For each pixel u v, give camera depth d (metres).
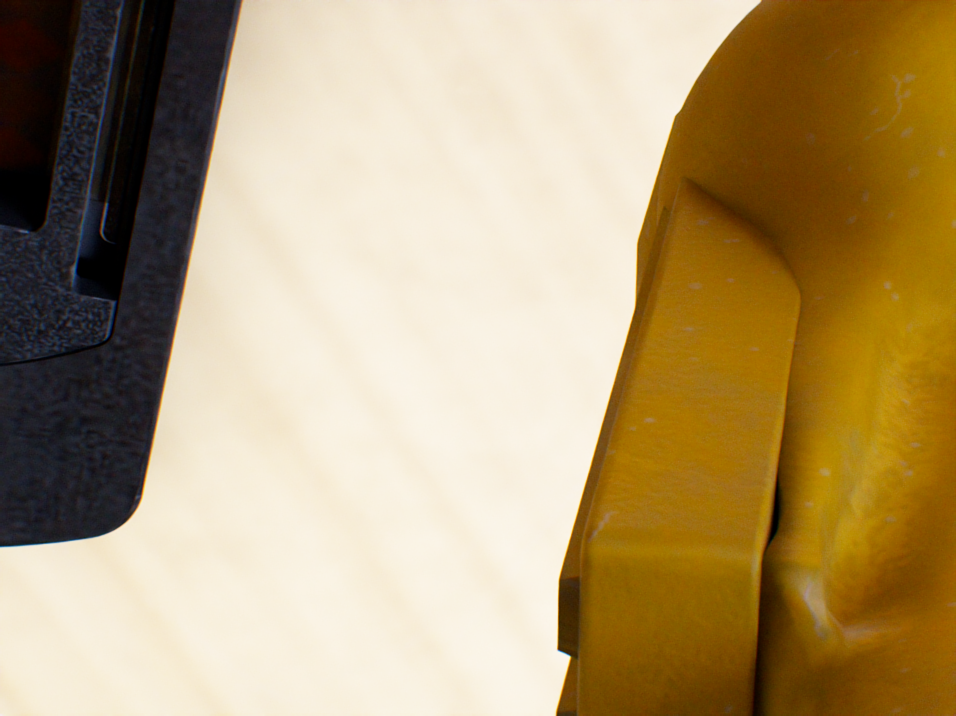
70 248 0.194
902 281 0.103
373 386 0.210
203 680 0.226
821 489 0.092
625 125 0.198
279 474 0.214
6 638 0.223
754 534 0.088
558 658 0.225
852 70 0.106
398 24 0.193
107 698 0.226
